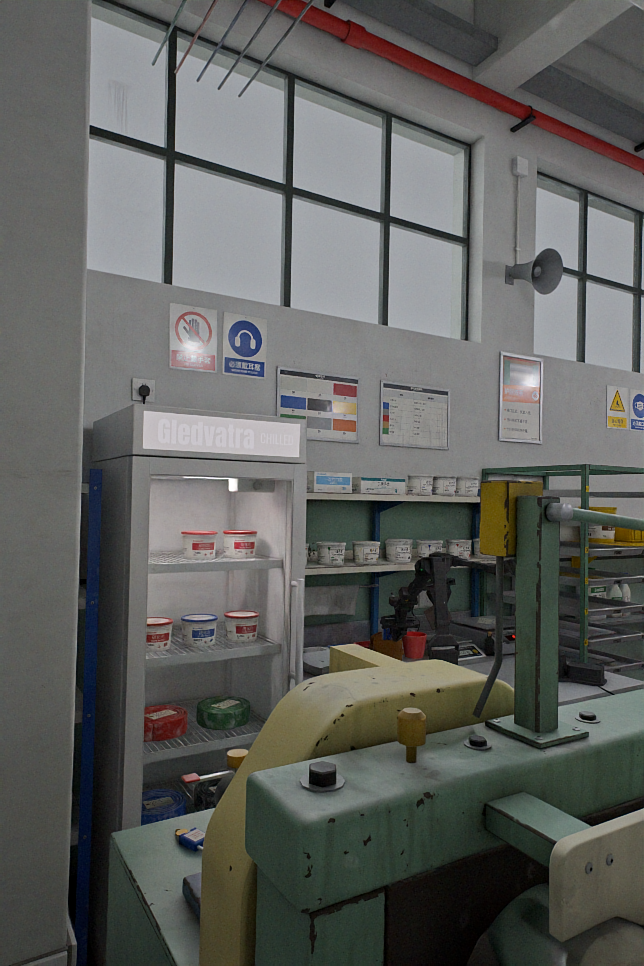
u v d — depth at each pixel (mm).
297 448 2170
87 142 912
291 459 2159
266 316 2798
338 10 2997
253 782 675
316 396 2916
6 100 860
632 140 4048
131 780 1881
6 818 853
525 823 655
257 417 2097
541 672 808
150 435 1919
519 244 3590
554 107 3739
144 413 1910
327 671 2399
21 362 865
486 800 699
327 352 2953
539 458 3662
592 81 3910
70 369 896
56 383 887
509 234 3551
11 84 863
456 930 686
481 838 694
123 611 1936
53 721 882
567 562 3774
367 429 3063
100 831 2094
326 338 2951
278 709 849
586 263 4031
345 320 3004
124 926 1059
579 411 3838
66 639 891
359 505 3033
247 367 2747
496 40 3258
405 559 2843
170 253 2686
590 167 3899
